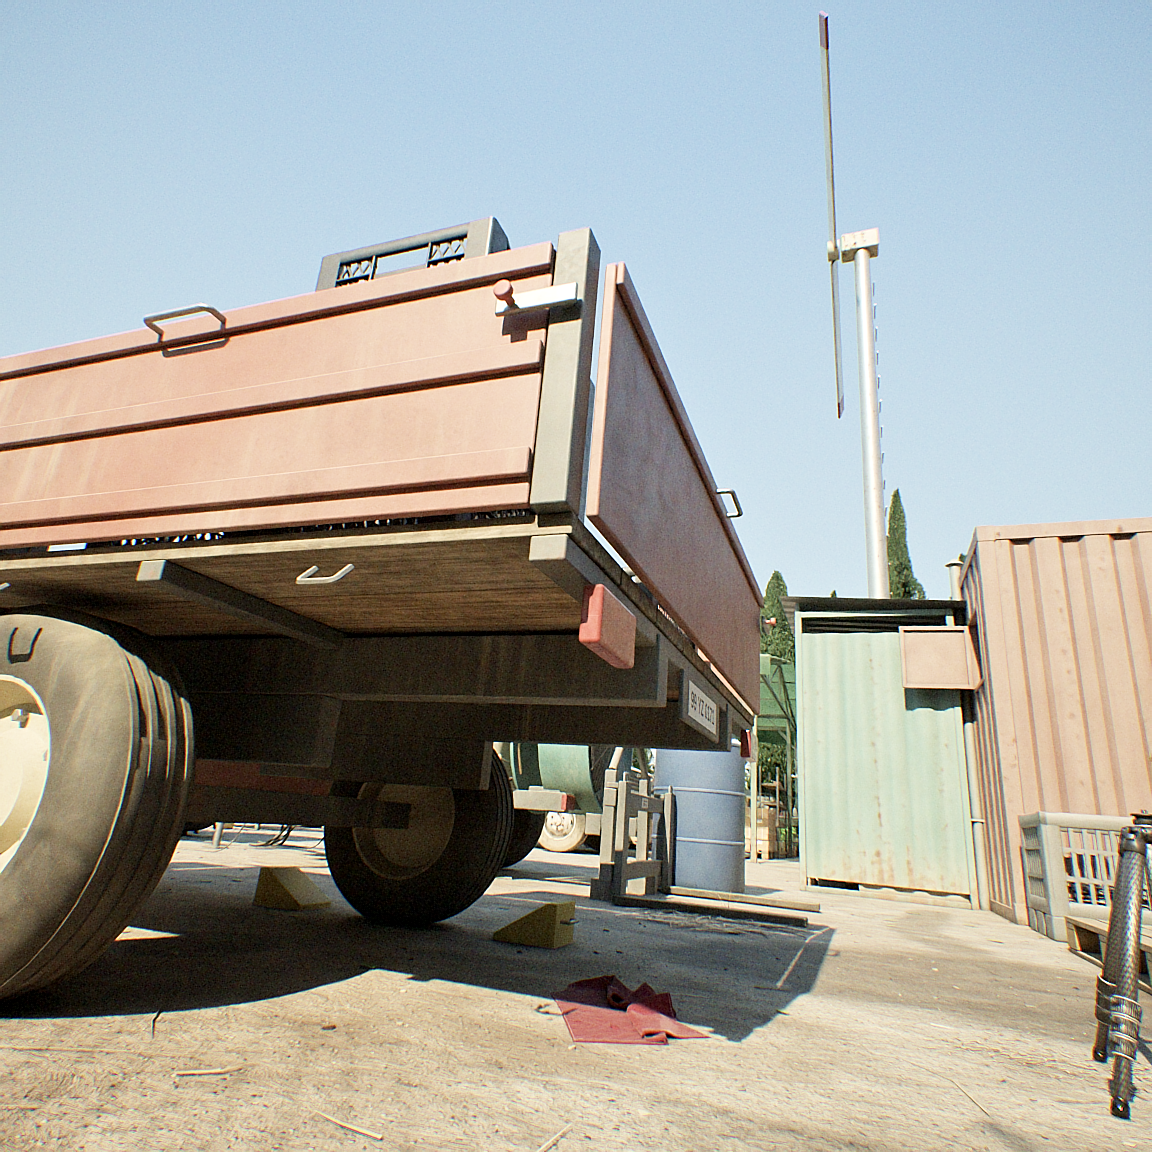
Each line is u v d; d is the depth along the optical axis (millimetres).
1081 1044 1566
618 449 1031
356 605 1321
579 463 944
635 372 1130
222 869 3629
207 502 1103
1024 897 4339
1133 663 4560
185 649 1678
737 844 4444
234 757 1536
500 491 936
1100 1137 1041
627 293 1065
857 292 9088
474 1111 937
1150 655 4543
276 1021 1242
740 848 4471
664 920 2916
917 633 5787
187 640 1685
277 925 2163
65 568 1240
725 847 4390
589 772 4097
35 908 1108
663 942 2447
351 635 1561
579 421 950
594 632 934
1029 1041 1549
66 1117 834
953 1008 1812
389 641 1489
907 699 5805
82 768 1156
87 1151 761
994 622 4863
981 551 5033
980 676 5496
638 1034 1328
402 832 2477
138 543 1294
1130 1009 1187
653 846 4588
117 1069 982
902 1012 1709
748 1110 1016
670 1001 1467
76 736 1179
